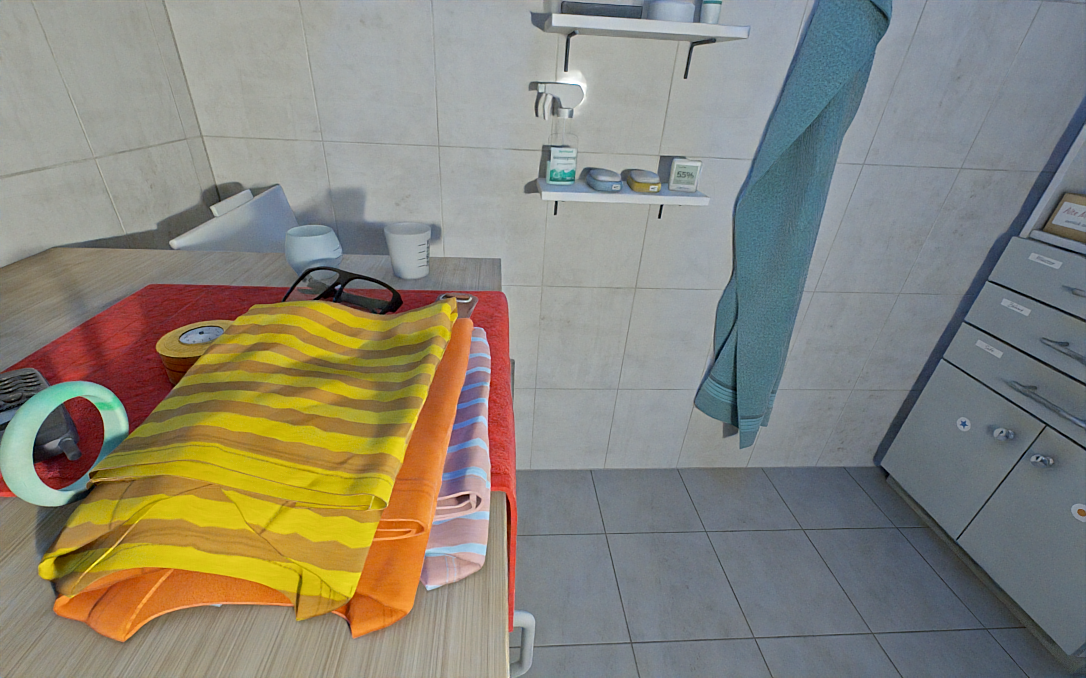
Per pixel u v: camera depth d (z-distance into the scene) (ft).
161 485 0.832
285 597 0.792
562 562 4.163
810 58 3.100
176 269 2.019
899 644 3.680
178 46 3.015
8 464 0.791
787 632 3.720
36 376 1.168
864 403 4.934
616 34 2.957
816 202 3.349
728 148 3.541
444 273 2.126
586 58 3.187
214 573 0.789
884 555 4.387
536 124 3.376
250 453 0.881
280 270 2.065
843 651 3.613
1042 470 3.572
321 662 0.717
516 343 4.300
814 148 3.266
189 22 2.955
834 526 4.653
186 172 3.129
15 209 2.019
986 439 3.981
